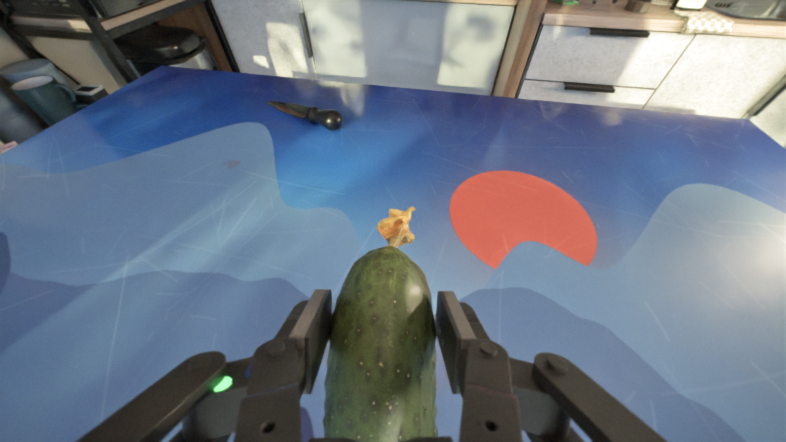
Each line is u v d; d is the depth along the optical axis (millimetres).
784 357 306
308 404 273
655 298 350
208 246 393
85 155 523
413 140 567
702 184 490
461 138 574
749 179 501
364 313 110
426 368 113
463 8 930
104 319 325
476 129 597
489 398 63
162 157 522
